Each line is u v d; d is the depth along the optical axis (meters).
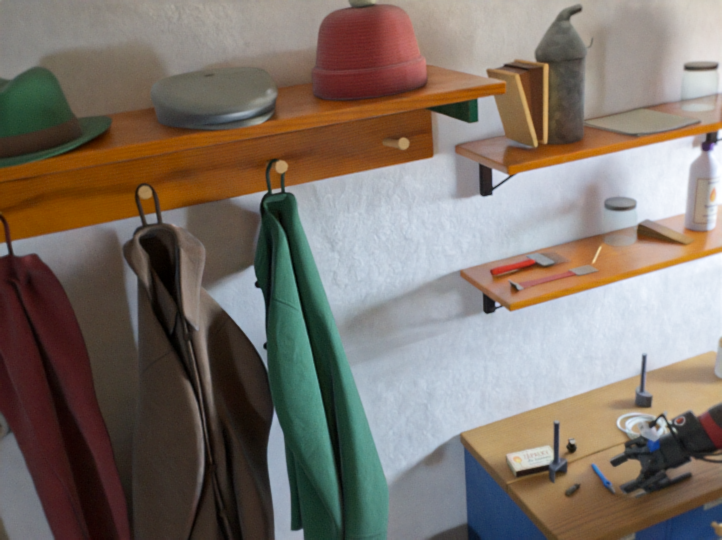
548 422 1.933
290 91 1.391
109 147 1.088
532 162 1.460
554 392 2.012
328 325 1.492
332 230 1.599
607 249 1.778
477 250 1.757
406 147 1.461
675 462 1.618
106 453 1.470
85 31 1.292
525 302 1.575
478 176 1.688
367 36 1.228
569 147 1.525
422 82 1.301
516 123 1.533
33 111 1.081
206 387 1.407
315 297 1.481
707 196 1.784
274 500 1.791
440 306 1.774
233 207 1.500
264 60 1.422
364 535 1.542
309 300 1.479
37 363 1.322
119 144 1.101
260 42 1.408
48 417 1.360
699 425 1.582
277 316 1.438
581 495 1.674
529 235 1.799
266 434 1.630
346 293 1.666
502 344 1.886
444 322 1.795
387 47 1.241
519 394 1.967
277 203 1.474
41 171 1.060
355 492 1.525
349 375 1.519
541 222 1.798
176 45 1.355
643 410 1.943
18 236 1.343
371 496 1.548
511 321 1.871
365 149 1.534
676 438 1.587
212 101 1.143
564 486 1.706
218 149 1.422
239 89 1.185
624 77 1.742
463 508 2.037
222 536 1.585
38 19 1.260
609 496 1.663
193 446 1.395
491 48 1.589
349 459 1.519
